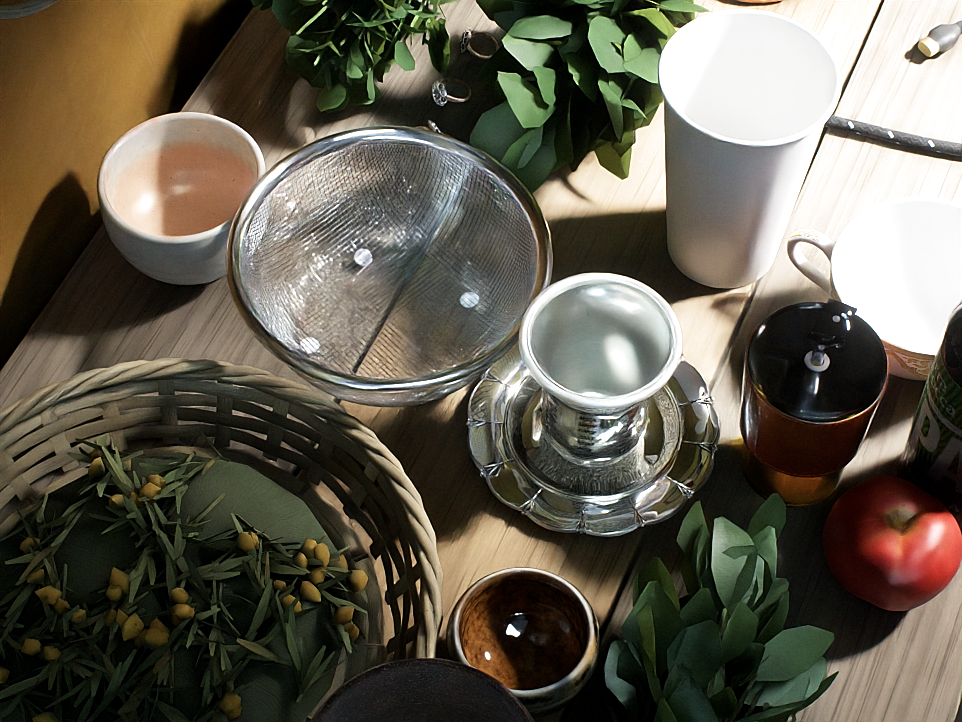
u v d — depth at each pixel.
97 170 1.076
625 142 1.037
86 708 0.861
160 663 0.861
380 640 0.923
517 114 0.999
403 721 0.732
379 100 1.118
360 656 0.917
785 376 0.892
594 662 0.872
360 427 0.943
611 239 1.062
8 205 0.994
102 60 1.037
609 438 0.948
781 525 0.890
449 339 1.025
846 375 0.892
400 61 1.068
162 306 1.037
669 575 0.856
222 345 1.022
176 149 1.043
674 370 0.912
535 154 1.035
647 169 1.090
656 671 0.841
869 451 0.986
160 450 0.981
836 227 1.067
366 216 1.071
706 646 0.831
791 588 0.942
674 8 1.049
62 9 0.977
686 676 0.835
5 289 1.022
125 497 0.915
